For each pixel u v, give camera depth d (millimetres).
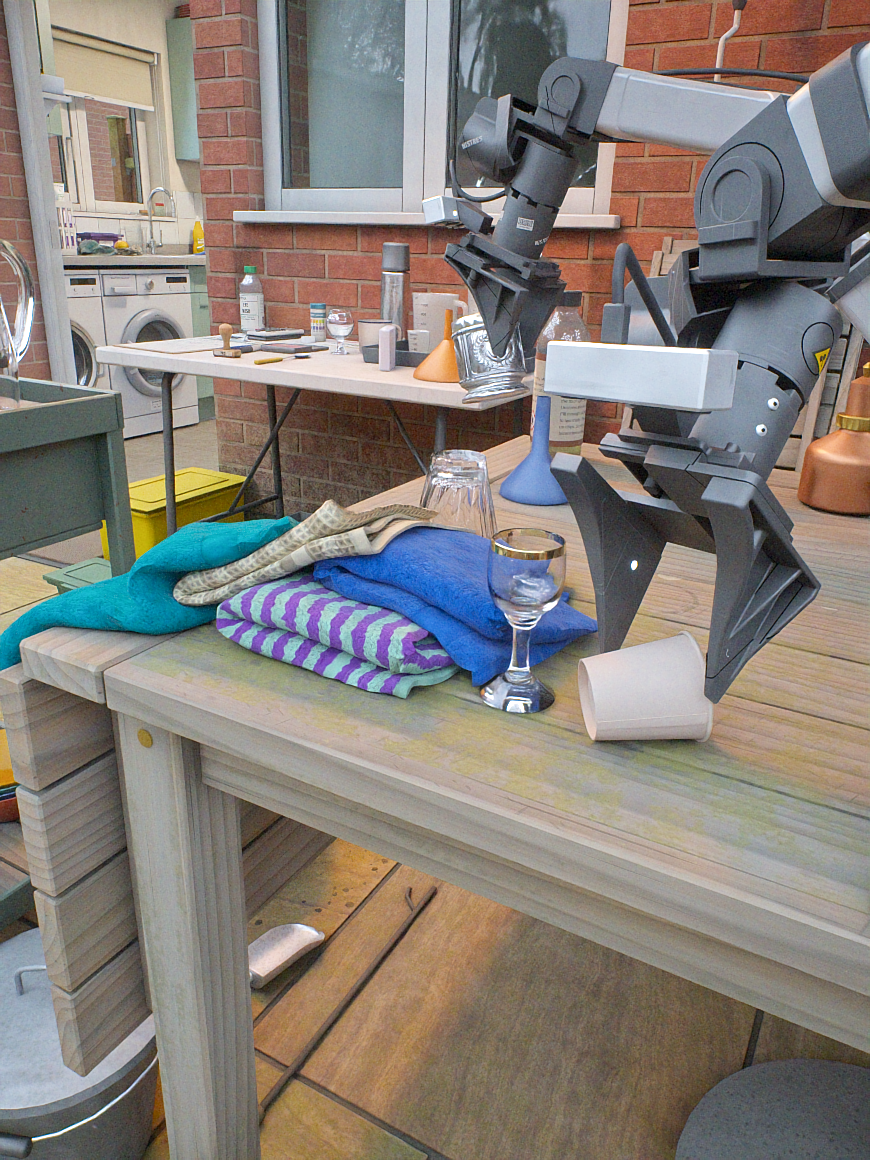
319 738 473
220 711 498
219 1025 695
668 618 648
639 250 2021
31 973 944
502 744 473
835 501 913
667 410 400
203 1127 722
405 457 2513
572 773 449
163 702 519
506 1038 1158
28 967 904
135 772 615
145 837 634
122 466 1044
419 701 515
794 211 400
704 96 780
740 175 413
